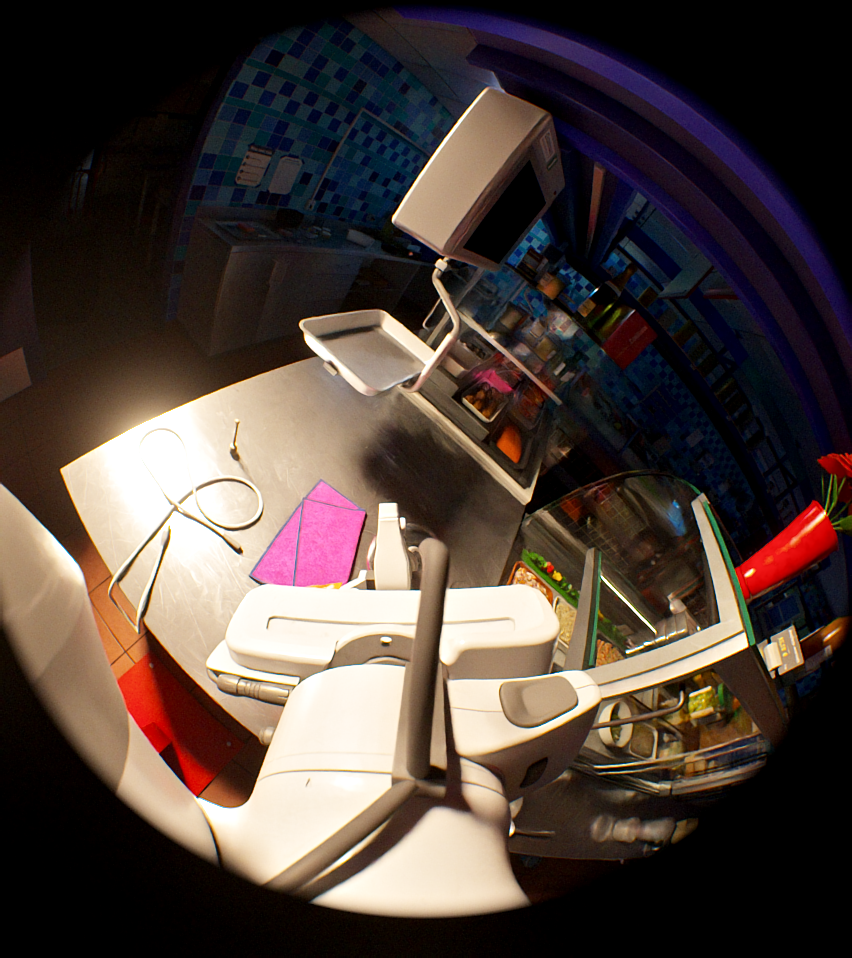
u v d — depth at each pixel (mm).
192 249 1407
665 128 192
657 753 714
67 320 1177
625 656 999
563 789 463
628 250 2647
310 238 1884
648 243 1531
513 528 1067
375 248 2523
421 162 2361
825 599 2290
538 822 380
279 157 1370
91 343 1302
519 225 562
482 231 466
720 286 756
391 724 73
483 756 67
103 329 1411
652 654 304
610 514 2615
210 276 1435
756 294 352
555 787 462
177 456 576
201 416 669
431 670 52
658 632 545
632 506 2480
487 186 369
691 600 2525
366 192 2284
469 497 1041
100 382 1252
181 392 1604
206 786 580
